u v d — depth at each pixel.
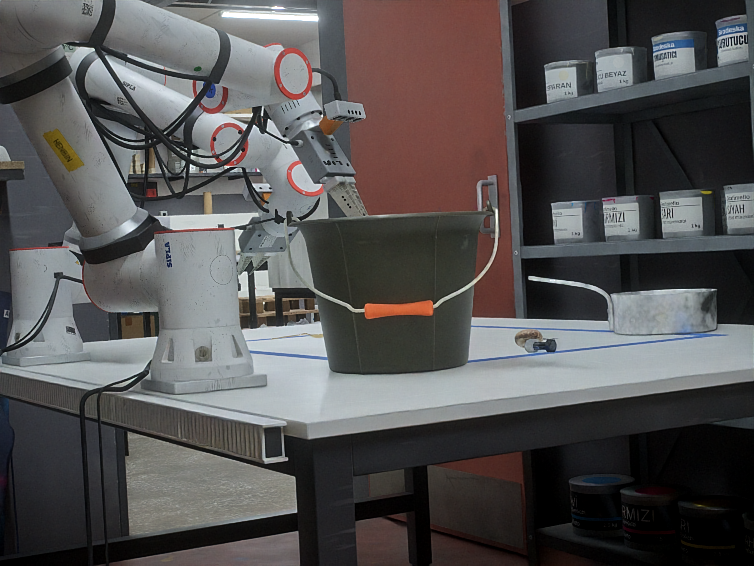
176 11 12.304
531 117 3.369
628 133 3.634
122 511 4.087
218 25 13.145
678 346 2.165
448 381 1.789
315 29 13.673
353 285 1.939
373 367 1.948
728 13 3.288
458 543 3.991
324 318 2.004
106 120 2.633
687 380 1.697
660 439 3.603
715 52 3.335
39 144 1.856
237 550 4.058
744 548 2.989
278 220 2.466
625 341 2.335
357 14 4.382
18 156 3.954
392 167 4.244
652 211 3.179
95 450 4.060
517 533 3.764
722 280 3.359
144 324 8.634
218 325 1.842
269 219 2.466
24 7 1.703
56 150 1.852
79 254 2.631
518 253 3.447
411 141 4.137
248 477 5.421
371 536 4.157
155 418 1.747
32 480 3.964
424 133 4.070
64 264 2.579
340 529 1.450
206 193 14.022
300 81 1.994
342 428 1.441
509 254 3.726
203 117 2.385
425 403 1.543
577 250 3.231
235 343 1.862
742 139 3.270
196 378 1.817
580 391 1.609
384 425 1.468
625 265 3.653
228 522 3.377
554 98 3.350
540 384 1.686
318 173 2.075
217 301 1.842
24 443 3.954
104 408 1.934
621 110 3.549
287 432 1.464
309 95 2.125
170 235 1.836
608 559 3.192
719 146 3.341
